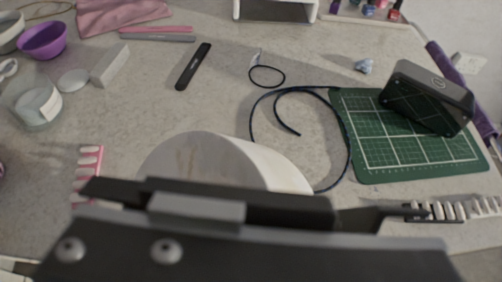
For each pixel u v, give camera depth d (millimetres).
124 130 366
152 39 489
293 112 402
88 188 72
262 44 499
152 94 409
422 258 60
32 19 537
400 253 61
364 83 452
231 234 64
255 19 540
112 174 325
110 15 528
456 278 54
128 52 455
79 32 494
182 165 197
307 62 475
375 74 469
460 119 343
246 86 429
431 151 370
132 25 521
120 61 436
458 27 865
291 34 525
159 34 497
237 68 454
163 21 532
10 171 314
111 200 69
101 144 350
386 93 393
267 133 376
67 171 322
